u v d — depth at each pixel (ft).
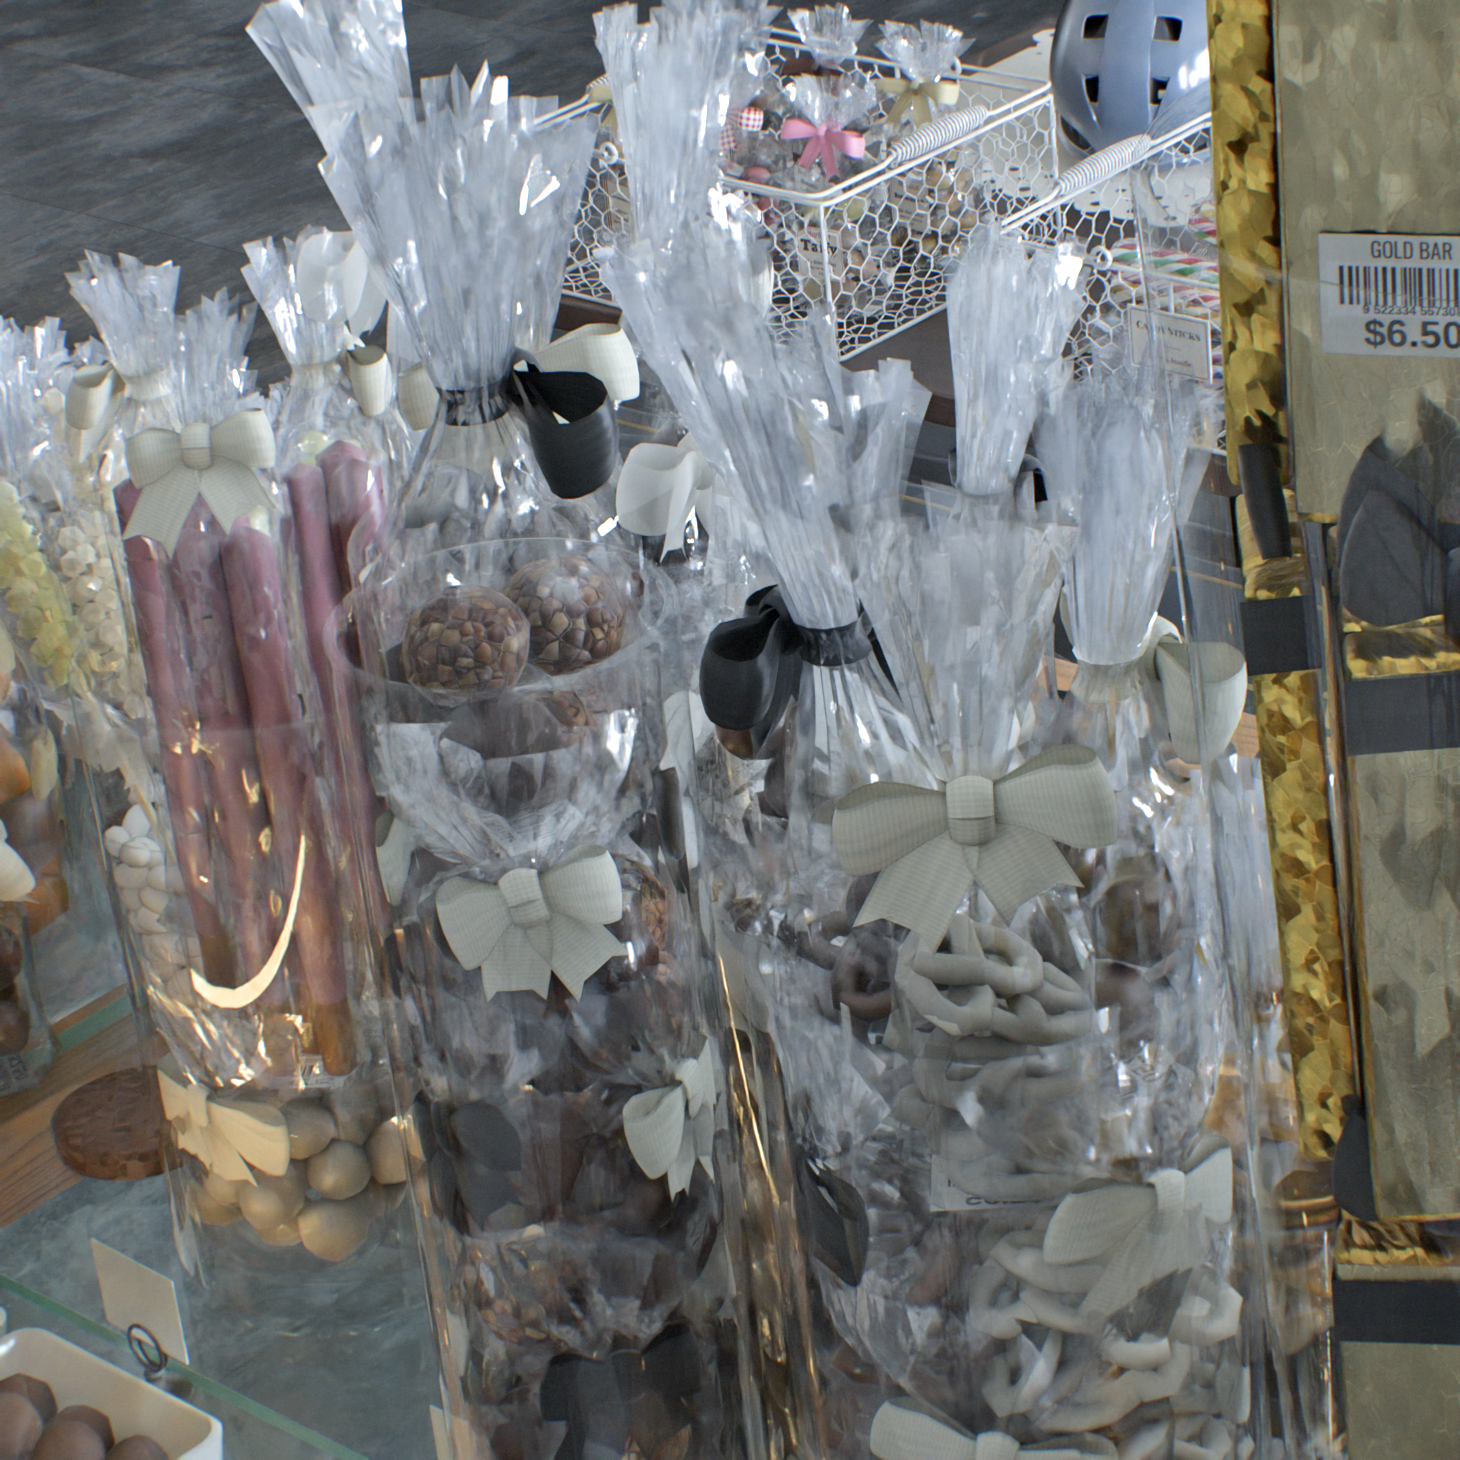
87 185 17.567
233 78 18.683
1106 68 11.951
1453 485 2.376
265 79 18.626
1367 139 2.294
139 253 16.761
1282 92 2.297
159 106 18.426
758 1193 3.670
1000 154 12.391
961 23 18.390
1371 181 2.305
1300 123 2.302
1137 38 11.922
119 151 17.925
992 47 13.291
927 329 11.219
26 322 16.187
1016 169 12.265
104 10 19.809
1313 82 2.289
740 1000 3.442
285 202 17.139
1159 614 10.595
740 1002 3.443
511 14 19.139
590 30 18.811
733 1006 3.482
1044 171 12.224
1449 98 2.269
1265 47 2.339
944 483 10.909
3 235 17.109
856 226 10.978
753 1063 3.573
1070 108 12.073
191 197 17.306
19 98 18.721
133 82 18.770
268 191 17.281
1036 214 10.655
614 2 19.152
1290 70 2.289
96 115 18.397
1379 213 2.312
